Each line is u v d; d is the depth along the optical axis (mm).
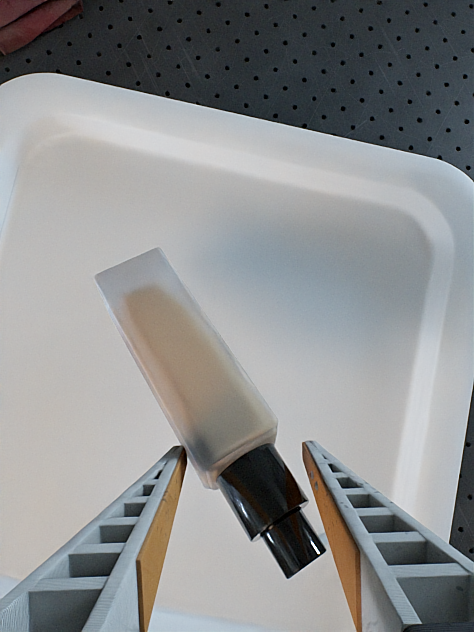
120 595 79
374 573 82
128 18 547
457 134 551
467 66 560
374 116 548
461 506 510
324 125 544
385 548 93
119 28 543
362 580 90
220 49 547
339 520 105
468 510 510
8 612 76
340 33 556
